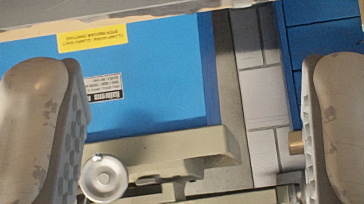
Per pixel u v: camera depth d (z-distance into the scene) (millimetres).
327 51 2867
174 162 2362
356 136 161
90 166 2275
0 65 2412
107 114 2371
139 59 2377
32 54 2406
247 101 3402
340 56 171
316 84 168
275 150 3374
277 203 2447
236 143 2754
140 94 2368
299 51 2875
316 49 2870
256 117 3393
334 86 166
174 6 1041
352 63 170
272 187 3183
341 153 159
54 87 171
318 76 169
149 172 2371
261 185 3367
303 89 176
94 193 2269
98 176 2274
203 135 2316
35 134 166
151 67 2372
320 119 164
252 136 3387
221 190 3385
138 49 2380
